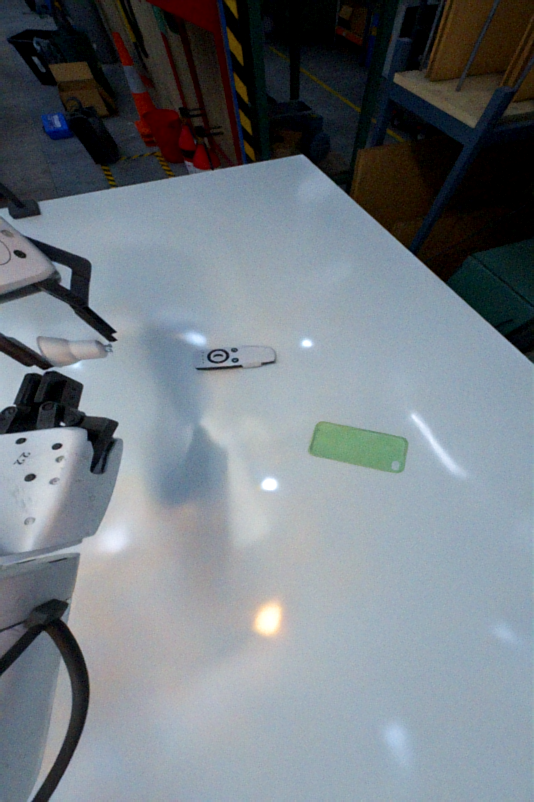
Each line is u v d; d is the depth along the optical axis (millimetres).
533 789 224
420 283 465
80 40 1991
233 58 883
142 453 340
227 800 221
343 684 251
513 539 302
